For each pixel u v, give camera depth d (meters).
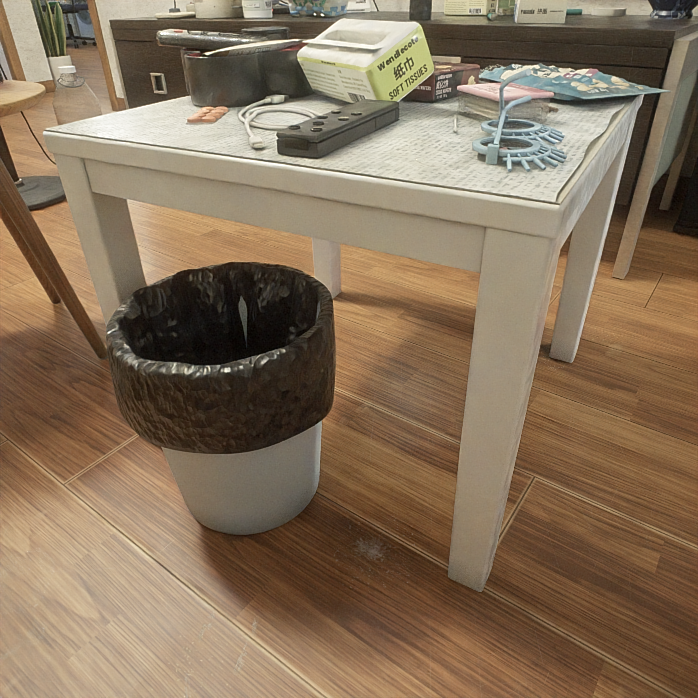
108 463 0.785
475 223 0.389
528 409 0.867
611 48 1.032
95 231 0.629
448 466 0.769
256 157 0.464
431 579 0.623
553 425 0.835
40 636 0.574
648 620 0.576
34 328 1.106
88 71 4.779
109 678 0.537
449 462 0.775
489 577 0.623
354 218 0.447
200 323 0.712
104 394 0.920
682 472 0.749
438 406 0.878
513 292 0.404
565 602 0.596
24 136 2.621
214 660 0.551
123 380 0.534
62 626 0.583
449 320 1.101
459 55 1.207
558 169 0.417
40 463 0.787
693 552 0.644
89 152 0.561
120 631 0.578
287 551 0.658
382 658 0.550
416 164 0.436
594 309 1.127
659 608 0.587
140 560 0.650
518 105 0.546
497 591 0.609
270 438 0.555
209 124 0.582
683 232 1.442
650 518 0.686
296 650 0.558
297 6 1.533
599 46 1.042
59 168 0.605
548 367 0.961
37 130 2.730
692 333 1.044
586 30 1.042
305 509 0.710
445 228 0.410
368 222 0.442
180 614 0.593
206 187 0.512
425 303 1.161
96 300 1.201
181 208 0.544
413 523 0.688
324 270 1.141
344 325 1.092
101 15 2.816
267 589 0.616
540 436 0.815
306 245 1.432
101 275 0.668
